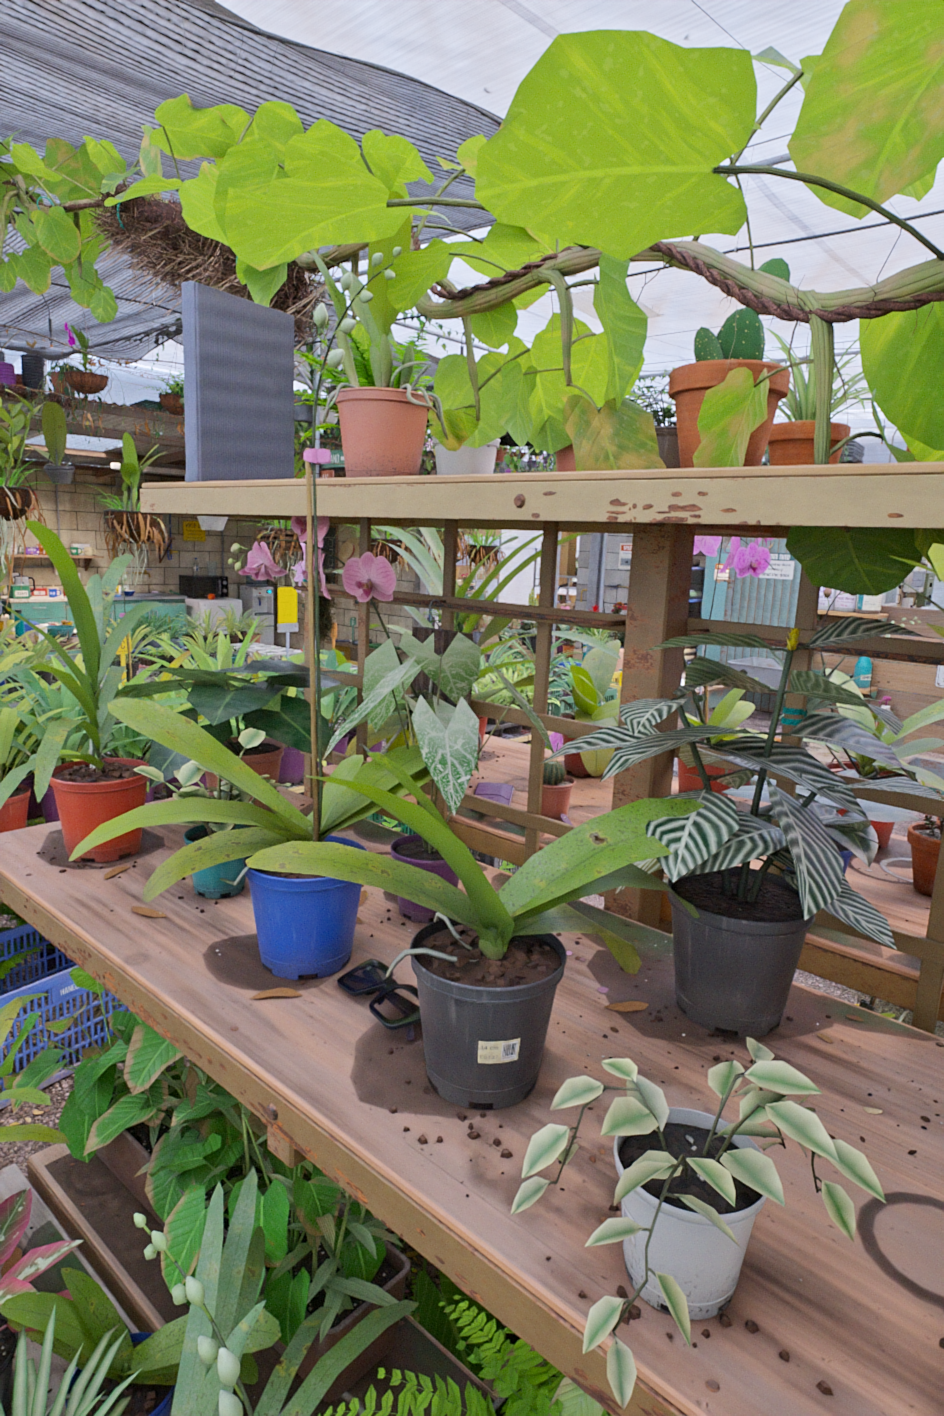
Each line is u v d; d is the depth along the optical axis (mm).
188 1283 502
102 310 2488
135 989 925
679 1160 511
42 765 968
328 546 10195
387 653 1100
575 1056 810
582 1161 672
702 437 744
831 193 622
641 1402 506
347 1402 1059
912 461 669
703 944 839
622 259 643
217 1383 669
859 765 1447
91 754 1270
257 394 1370
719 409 745
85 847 862
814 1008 915
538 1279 563
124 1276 1223
